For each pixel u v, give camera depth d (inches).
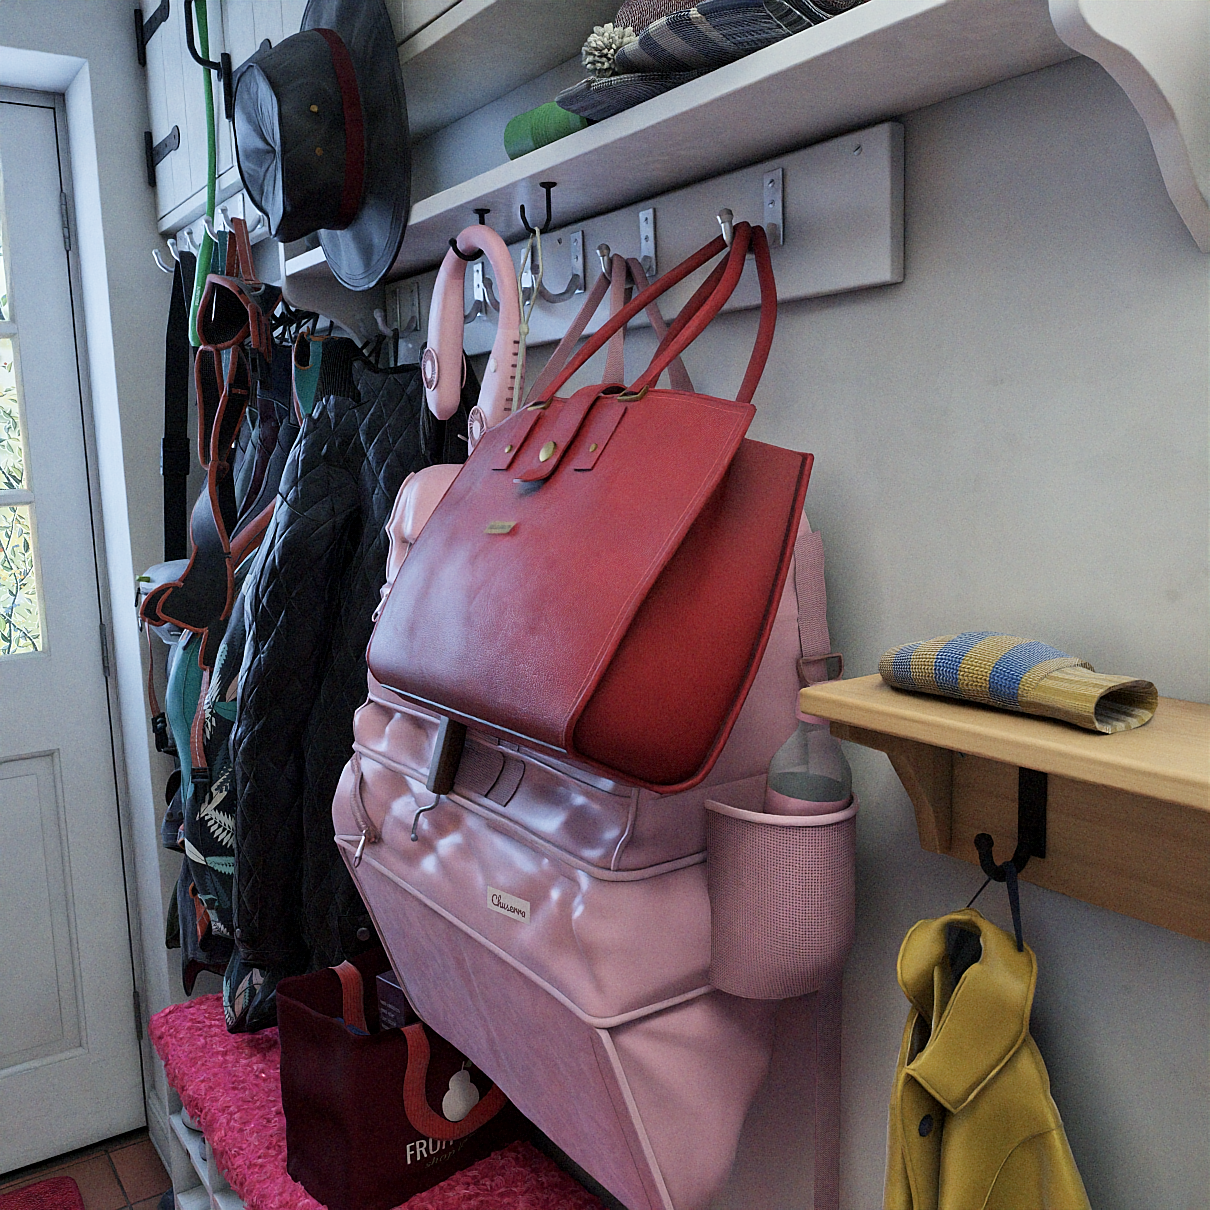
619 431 30.74
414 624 34.15
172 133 72.99
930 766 32.59
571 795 36.13
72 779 87.50
